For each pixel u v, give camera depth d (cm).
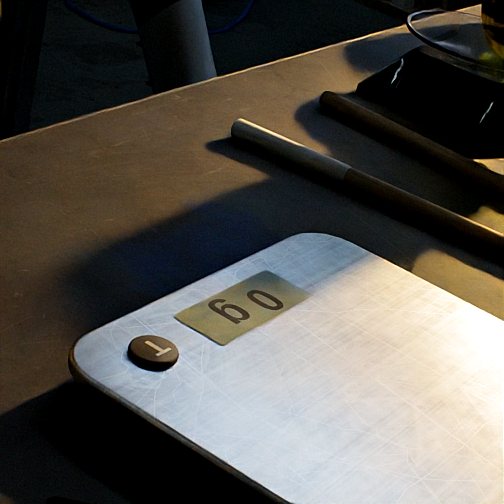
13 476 41.3
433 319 52.4
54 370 47.0
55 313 50.3
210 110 71.3
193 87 73.8
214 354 46.8
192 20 139.8
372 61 84.3
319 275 53.7
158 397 43.8
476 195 68.9
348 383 47.0
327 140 71.1
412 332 51.2
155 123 68.2
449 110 76.2
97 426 44.6
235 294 50.8
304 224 61.6
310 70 80.3
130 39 339.6
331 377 47.1
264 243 59.0
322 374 47.2
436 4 413.7
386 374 48.1
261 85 76.3
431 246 62.4
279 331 49.2
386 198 64.8
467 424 46.2
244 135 67.9
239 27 366.2
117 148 64.6
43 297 51.1
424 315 52.6
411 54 78.0
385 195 64.8
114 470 42.7
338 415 45.1
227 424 43.3
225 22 367.6
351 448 43.5
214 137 68.2
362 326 50.8
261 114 72.4
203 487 43.0
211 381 45.3
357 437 44.2
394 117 76.3
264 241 59.2
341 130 72.8
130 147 65.0
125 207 59.3
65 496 41.0
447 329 52.0
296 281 52.8
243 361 46.8
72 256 54.4
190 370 45.6
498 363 50.5
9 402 44.7
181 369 45.6
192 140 67.3
